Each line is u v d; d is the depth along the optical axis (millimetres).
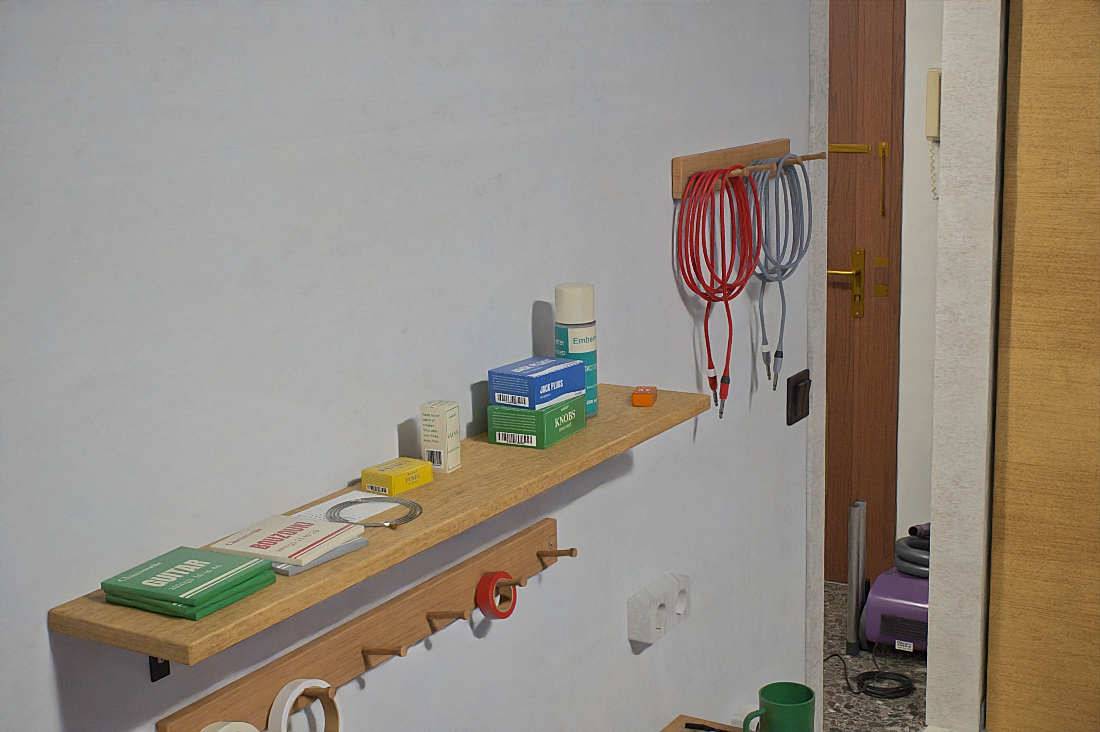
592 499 2136
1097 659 3788
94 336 1349
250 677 1545
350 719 1710
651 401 1976
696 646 2469
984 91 3621
